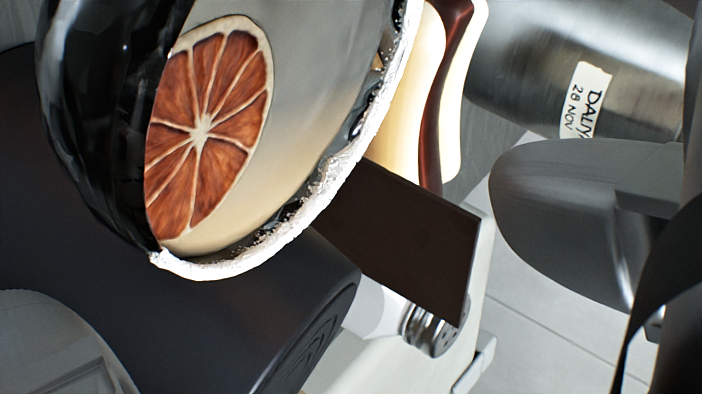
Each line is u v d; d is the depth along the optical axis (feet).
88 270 1.172
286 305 1.200
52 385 0.331
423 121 2.011
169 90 0.697
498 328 3.939
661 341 0.189
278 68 0.796
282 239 0.865
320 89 0.862
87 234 1.180
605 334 3.615
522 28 2.211
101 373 0.332
